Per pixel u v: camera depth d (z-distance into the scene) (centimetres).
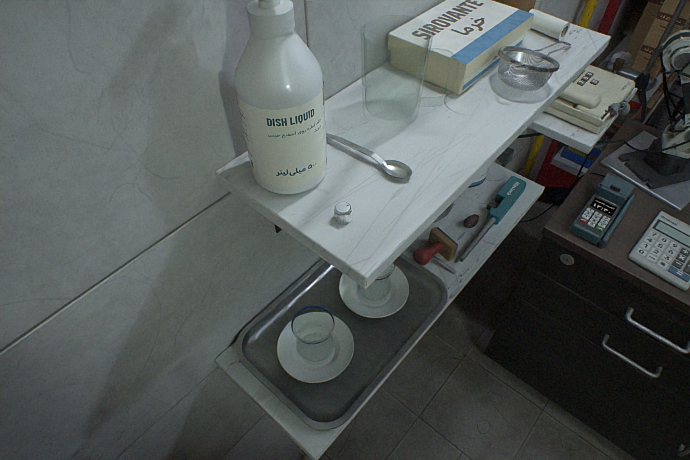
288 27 33.7
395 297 69.6
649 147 115.6
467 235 79.4
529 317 127.9
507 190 83.5
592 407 132.1
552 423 145.1
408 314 69.2
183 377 61.4
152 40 34.4
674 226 101.9
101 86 33.2
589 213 103.9
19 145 30.8
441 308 68.2
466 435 143.1
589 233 100.8
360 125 50.9
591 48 62.1
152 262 46.2
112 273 43.1
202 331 59.3
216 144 44.8
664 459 123.8
